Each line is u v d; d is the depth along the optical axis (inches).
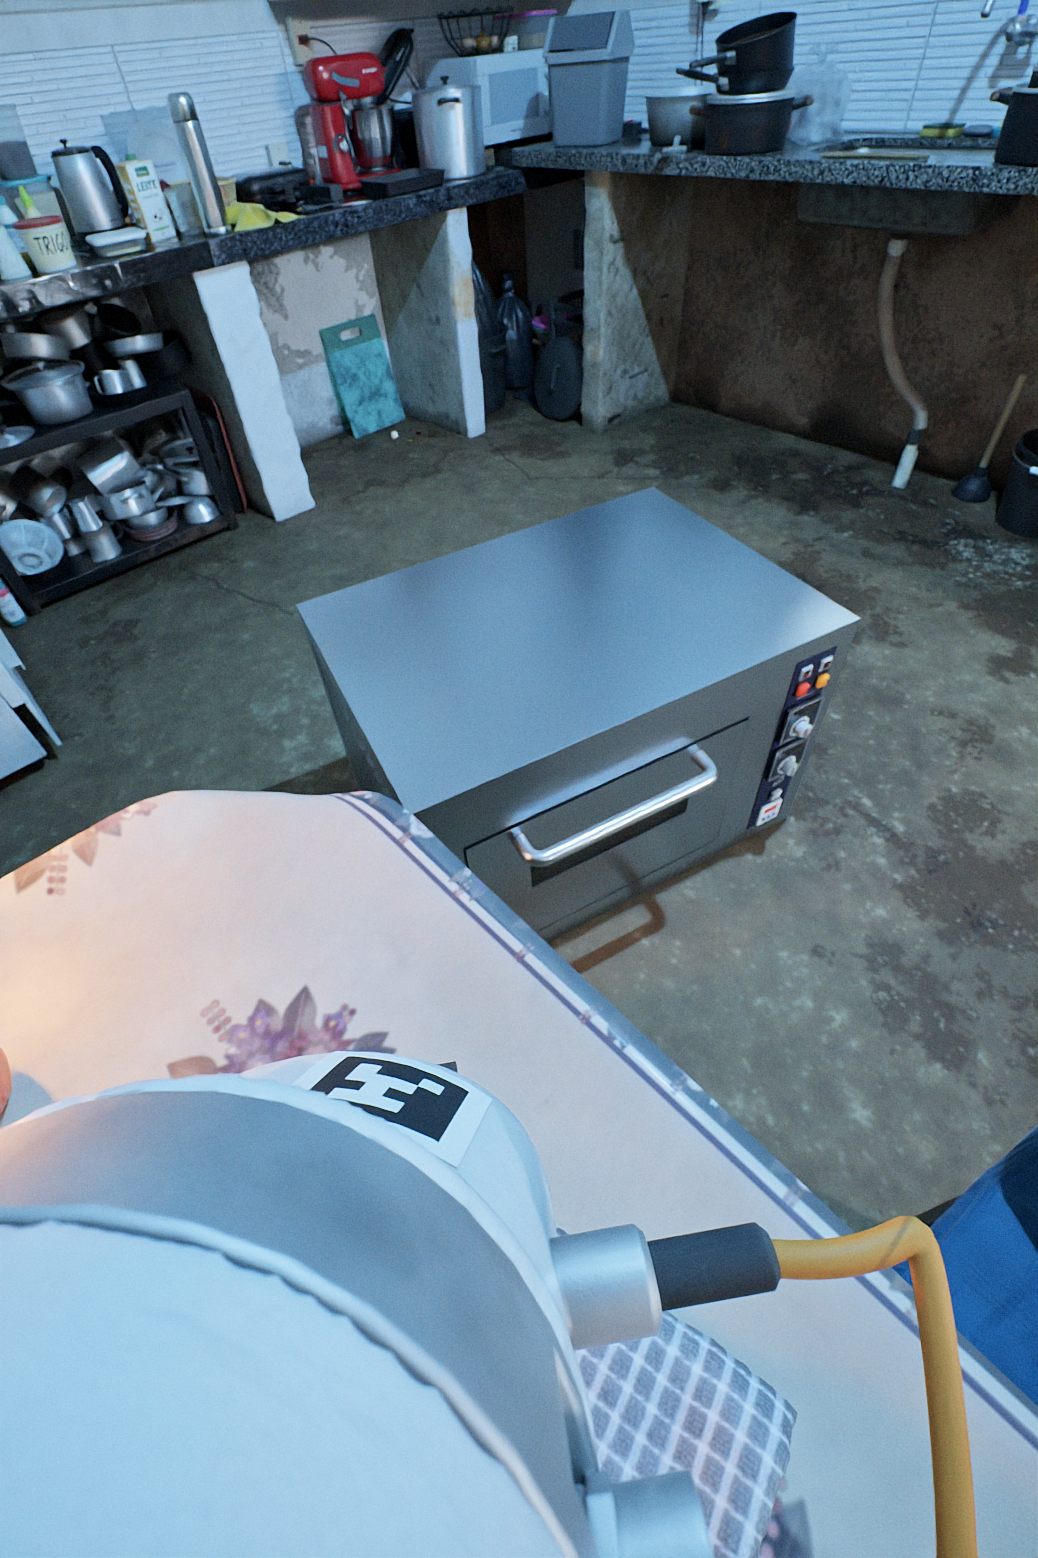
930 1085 45.79
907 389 93.42
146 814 24.08
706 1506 10.54
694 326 119.32
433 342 118.28
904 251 84.79
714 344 118.36
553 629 47.68
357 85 94.30
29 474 91.94
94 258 79.56
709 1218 15.24
